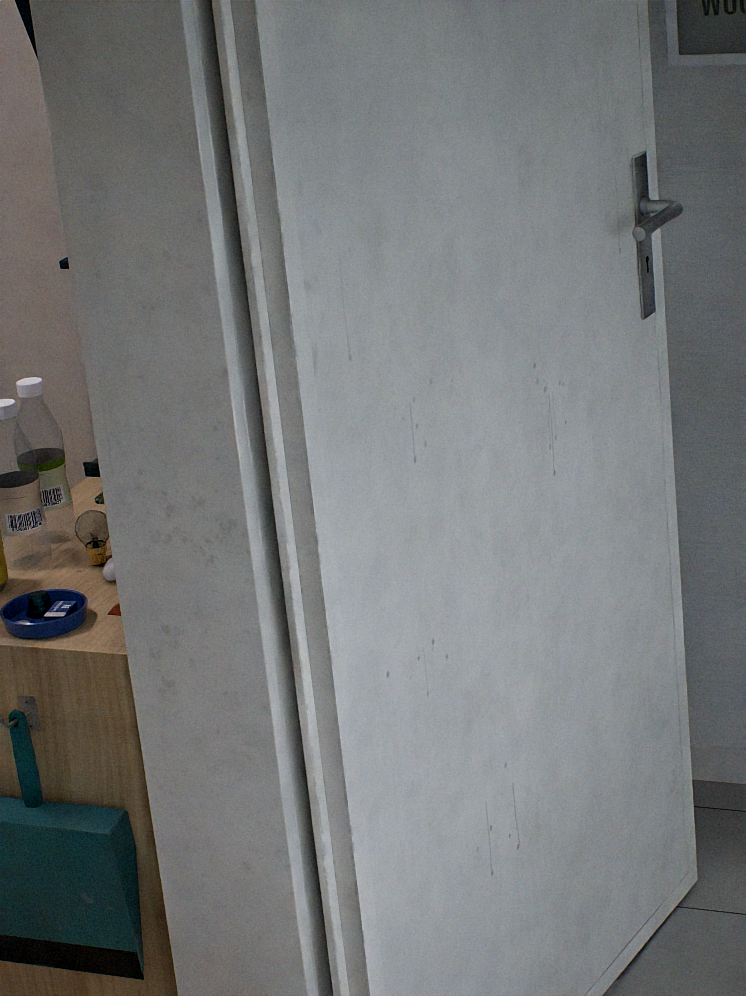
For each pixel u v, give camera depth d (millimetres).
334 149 2374
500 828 2855
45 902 2762
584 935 3104
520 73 2706
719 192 3386
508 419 2766
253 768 2511
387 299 2495
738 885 3423
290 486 2409
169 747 2544
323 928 2632
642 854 3248
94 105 2288
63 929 2774
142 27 2238
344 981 2614
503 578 2796
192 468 2400
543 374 2835
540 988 3001
